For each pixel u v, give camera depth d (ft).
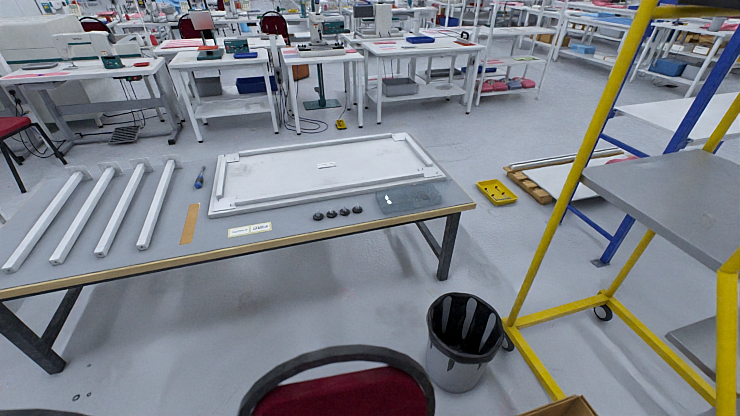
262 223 4.818
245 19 19.050
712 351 2.716
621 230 6.335
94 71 9.715
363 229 4.891
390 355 2.143
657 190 3.195
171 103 13.212
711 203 3.021
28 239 4.356
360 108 12.067
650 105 6.478
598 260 6.904
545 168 9.322
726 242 2.594
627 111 6.206
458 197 5.375
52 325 5.064
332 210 5.023
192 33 17.124
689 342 2.781
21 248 4.228
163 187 5.316
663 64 16.024
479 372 4.396
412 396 2.257
